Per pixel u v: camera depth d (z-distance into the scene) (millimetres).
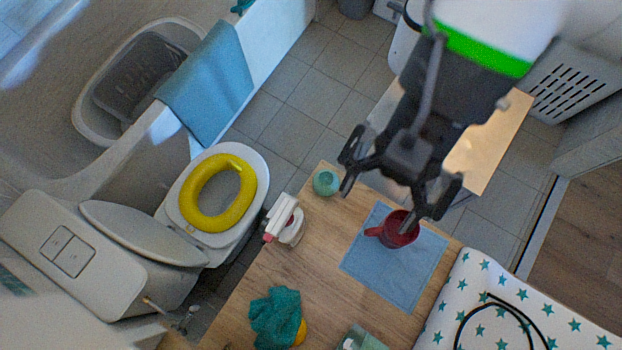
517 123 1029
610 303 1598
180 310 1101
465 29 257
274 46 1788
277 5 1601
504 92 286
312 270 787
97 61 1639
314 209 829
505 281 739
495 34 249
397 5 1937
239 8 1387
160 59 1758
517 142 1843
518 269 1644
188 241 1298
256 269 789
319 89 1955
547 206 1733
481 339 706
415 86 299
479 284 700
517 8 237
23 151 1363
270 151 1846
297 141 1861
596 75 1455
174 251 991
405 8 761
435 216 376
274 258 796
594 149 1503
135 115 1762
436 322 698
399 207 828
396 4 1937
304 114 1911
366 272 783
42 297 197
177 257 953
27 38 1379
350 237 808
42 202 798
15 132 1402
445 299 714
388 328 748
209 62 1342
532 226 1708
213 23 1934
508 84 279
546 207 1731
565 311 731
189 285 1024
